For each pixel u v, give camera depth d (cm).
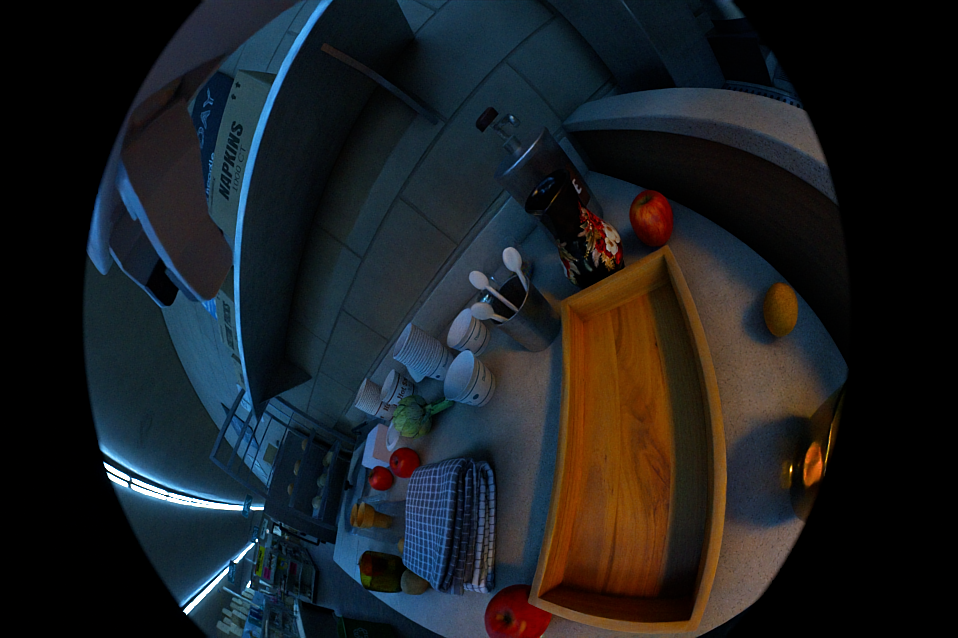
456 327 50.7
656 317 18.4
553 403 26.5
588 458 18.0
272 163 21.7
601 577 9.4
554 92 35.4
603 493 14.6
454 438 39.3
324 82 19.5
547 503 19.4
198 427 145.8
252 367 47.7
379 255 58.7
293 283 59.9
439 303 65.6
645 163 24.7
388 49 25.1
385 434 59.4
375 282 63.4
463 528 20.1
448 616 15.9
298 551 398.0
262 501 783.0
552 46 28.1
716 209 14.4
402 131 41.2
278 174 25.0
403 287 64.7
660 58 12.3
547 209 20.8
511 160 30.2
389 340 76.3
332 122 30.1
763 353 6.5
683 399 12.6
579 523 14.6
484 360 44.5
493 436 32.0
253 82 11.9
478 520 21.9
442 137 42.6
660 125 14.4
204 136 22.8
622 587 7.3
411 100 31.5
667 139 15.8
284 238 39.9
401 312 69.7
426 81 34.6
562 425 18.7
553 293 36.8
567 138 40.3
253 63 18.1
